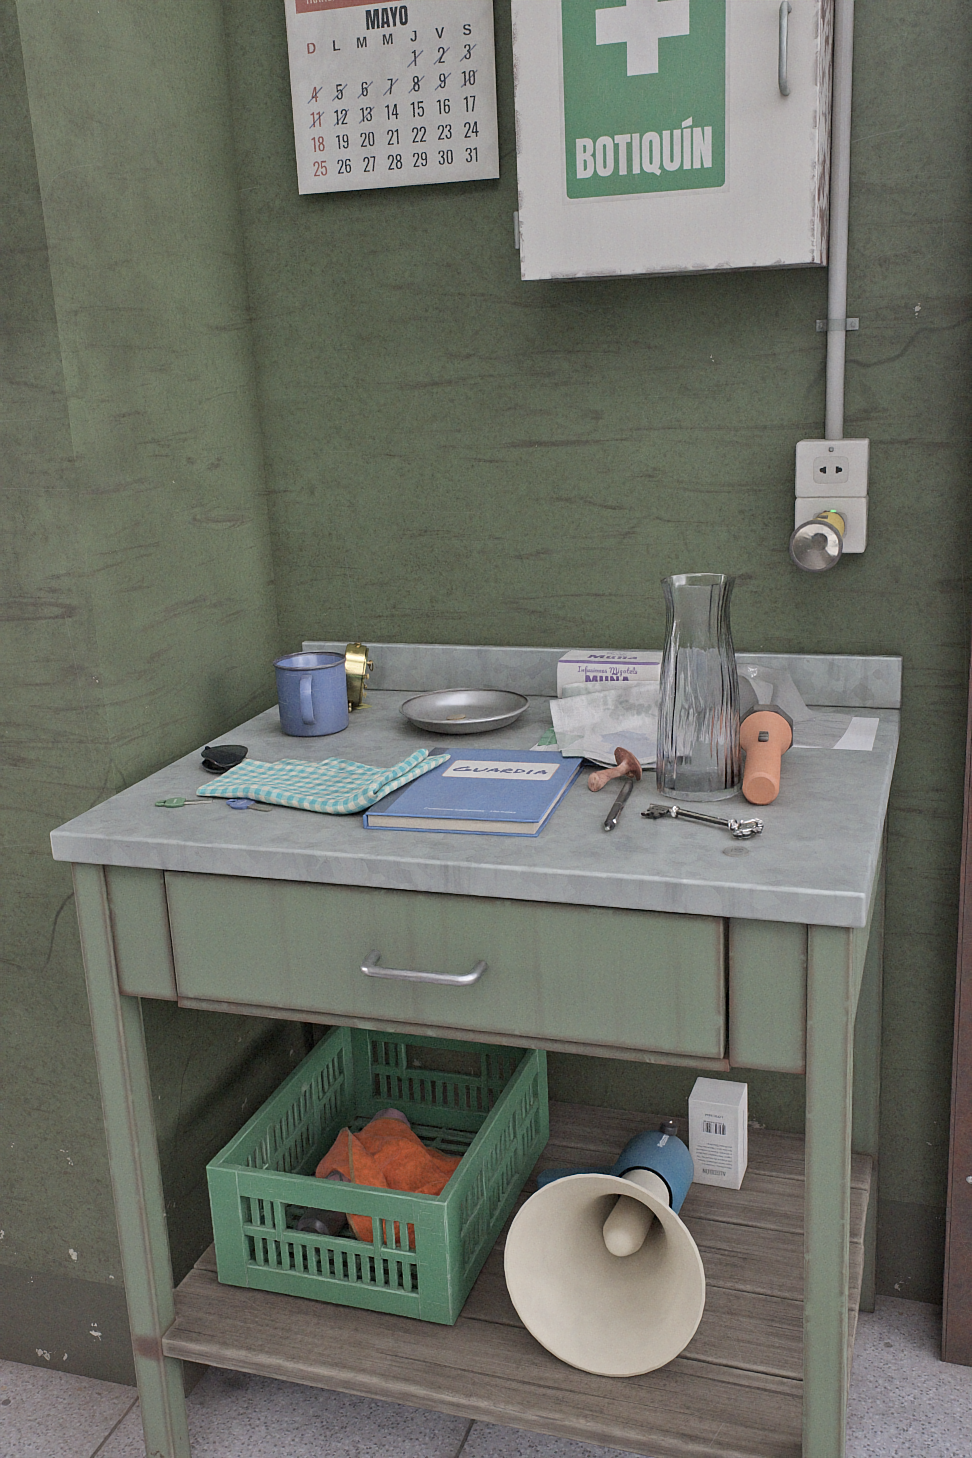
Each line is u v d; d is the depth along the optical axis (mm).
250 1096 1819
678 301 1569
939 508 1541
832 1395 1231
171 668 1592
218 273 1656
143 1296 1458
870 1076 1700
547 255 1461
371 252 1664
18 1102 1658
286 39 1629
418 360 1681
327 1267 1493
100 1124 1628
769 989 1153
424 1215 1429
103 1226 1668
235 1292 1536
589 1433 1330
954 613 1565
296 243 1690
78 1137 1643
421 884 1211
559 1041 1228
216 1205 1512
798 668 1617
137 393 1506
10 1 1298
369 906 1245
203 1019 1695
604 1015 1200
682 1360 1404
